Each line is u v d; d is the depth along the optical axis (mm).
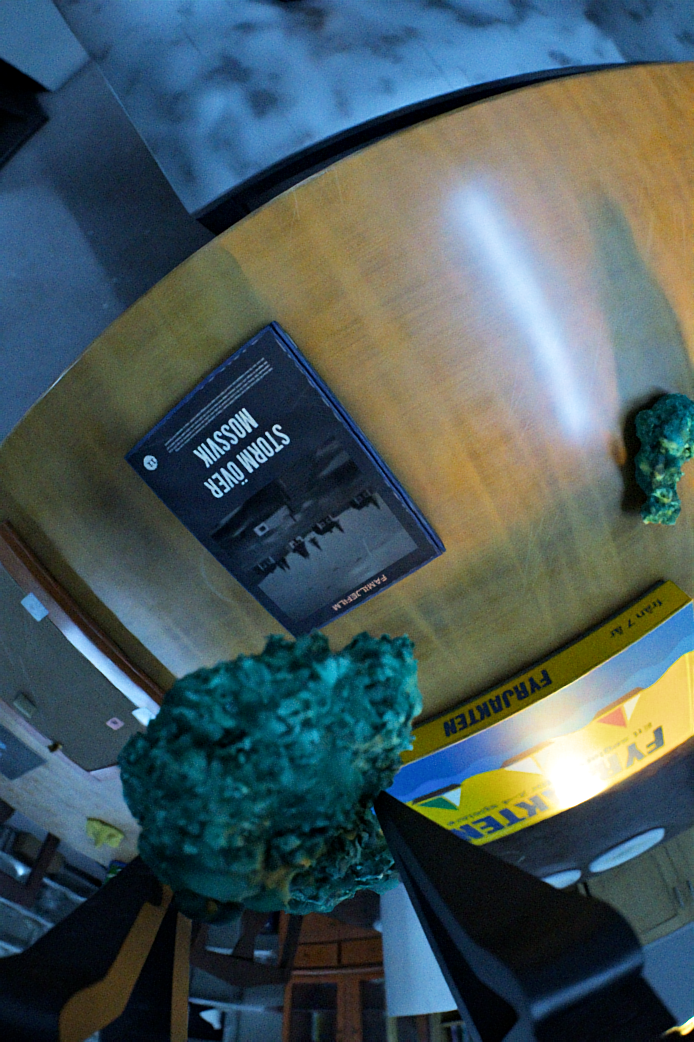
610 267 213
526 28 169
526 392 253
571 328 233
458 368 248
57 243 796
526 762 355
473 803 387
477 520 291
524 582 314
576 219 201
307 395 242
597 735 343
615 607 327
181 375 249
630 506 286
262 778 64
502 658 348
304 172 760
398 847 80
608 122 165
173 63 192
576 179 189
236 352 231
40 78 505
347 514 274
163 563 307
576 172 187
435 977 432
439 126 181
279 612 307
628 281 216
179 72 198
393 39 188
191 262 219
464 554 303
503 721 323
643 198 188
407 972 453
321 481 265
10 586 298
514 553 303
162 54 186
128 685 339
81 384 249
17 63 405
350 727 75
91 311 883
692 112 144
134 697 346
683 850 1080
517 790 380
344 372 250
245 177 245
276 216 209
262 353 231
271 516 275
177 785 58
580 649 324
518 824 422
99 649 322
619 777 390
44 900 2083
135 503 286
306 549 285
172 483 265
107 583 316
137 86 200
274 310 234
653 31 138
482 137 182
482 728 329
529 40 176
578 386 249
